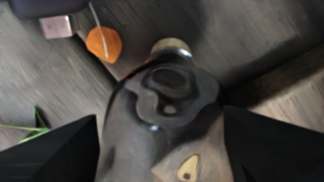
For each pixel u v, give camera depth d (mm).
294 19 188
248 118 114
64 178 102
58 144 103
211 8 187
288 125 105
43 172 90
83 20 191
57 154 98
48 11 171
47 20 179
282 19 188
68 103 212
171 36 194
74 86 207
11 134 223
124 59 200
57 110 214
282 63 199
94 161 126
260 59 198
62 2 169
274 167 89
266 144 94
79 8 172
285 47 195
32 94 210
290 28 190
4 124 215
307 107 187
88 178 120
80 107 213
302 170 78
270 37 193
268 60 198
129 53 198
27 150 100
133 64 201
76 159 111
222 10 187
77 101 212
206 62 200
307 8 186
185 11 188
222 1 185
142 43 196
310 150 88
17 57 200
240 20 189
